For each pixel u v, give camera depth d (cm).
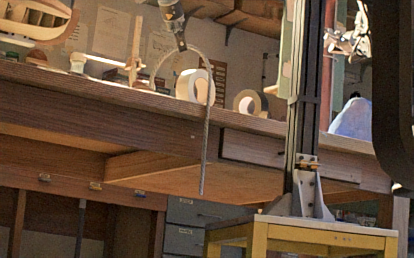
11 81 221.7
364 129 292.9
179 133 244.9
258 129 252.9
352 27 589.4
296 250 232.0
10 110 220.5
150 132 240.3
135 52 261.5
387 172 92.8
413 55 650.9
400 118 88.0
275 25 558.7
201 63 552.8
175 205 457.2
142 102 234.8
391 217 279.9
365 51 236.5
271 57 536.1
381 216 283.9
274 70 581.9
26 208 477.3
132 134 237.4
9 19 258.8
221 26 565.2
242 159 252.7
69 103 229.2
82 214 441.7
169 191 313.8
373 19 95.9
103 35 520.6
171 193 318.3
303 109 225.0
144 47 533.5
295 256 459.7
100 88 229.1
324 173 267.3
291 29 364.6
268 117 534.6
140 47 532.1
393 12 91.5
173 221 455.2
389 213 281.0
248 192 300.7
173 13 239.3
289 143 225.2
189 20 553.4
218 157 251.0
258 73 574.9
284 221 201.2
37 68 220.7
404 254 279.9
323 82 357.6
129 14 531.7
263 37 581.2
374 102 93.6
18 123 221.2
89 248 496.9
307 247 233.2
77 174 301.4
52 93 227.1
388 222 280.6
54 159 297.8
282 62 359.7
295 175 219.0
